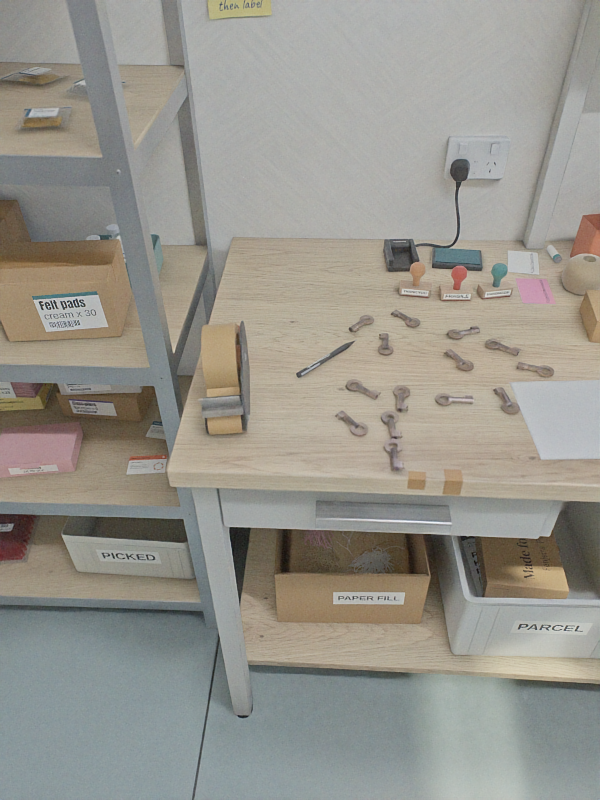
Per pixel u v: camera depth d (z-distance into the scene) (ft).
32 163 2.806
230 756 4.719
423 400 3.223
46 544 5.670
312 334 3.665
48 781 4.624
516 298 3.922
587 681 4.621
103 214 4.534
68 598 5.275
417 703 4.986
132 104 3.289
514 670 4.637
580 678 4.599
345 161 4.187
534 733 4.823
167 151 4.208
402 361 3.466
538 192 4.159
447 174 4.125
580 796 4.521
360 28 3.680
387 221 4.452
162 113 3.320
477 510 3.104
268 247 4.452
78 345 3.717
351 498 3.095
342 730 4.843
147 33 3.757
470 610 4.290
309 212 4.437
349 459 2.921
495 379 3.341
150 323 3.338
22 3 3.699
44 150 2.816
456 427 3.073
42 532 5.769
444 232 4.485
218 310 3.863
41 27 3.773
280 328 3.713
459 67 3.787
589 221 4.136
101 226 4.597
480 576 5.053
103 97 2.597
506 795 4.523
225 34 3.736
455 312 3.817
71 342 3.740
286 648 4.772
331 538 5.169
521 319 3.752
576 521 5.449
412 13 3.619
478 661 4.687
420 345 3.573
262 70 3.851
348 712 4.939
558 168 4.006
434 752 4.727
